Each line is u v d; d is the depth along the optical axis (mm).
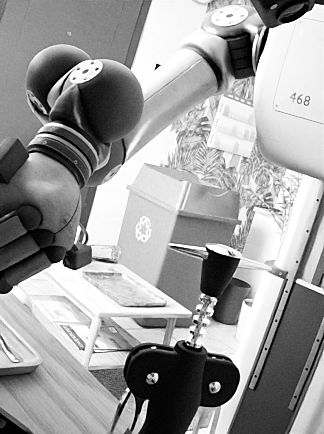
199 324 358
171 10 4057
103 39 3789
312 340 1034
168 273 3160
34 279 3434
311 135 852
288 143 879
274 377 1075
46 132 470
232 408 1125
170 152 4484
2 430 398
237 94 4717
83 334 2400
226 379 371
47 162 450
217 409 382
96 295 2189
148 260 3196
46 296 2731
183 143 4535
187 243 3164
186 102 901
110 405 515
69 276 2313
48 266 454
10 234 415
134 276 2592
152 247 3178
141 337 3055
